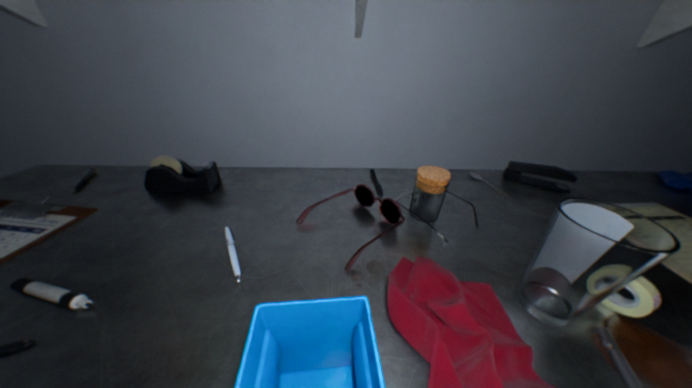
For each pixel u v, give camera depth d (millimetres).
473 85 560
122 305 292
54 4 455
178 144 617
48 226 412
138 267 344
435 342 228
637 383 225
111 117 575
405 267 354
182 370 234
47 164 637
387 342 262
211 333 266
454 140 635
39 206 444
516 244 408
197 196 516
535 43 516
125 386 222
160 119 581
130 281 323
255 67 525
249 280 329
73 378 226
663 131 640
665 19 478
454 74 546
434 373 219
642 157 682
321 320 189
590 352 259
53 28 476
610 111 605
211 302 299
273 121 592
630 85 571
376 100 572
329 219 456
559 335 274
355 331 199
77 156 627
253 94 556
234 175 609
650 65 548
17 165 636
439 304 269
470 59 530
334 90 557
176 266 347
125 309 288
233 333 266
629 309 288
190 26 481
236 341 259
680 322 292
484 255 383
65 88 536
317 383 225
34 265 342
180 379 228
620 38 516
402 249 390
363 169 662
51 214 441
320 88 553
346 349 219
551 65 542
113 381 225
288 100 566
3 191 513
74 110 563
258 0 462
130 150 622
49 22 470
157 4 460
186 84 540
